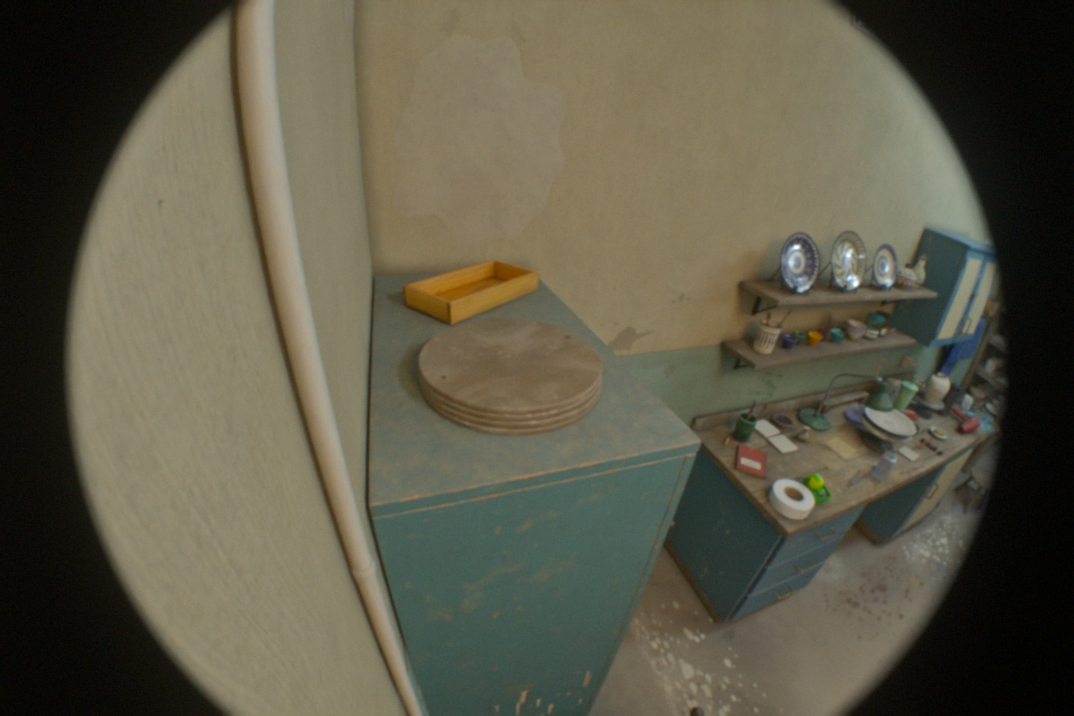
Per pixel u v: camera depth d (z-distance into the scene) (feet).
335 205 1.476
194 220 0.375
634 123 3.653
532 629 2.307
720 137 3.979
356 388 1.626
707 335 5.311
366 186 3.235
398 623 1.958
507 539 1.784
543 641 2.441
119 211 0.243
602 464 1.731
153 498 0.265
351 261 1.901
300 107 0.906
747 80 3.748
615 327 4.763
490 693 2.653
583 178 3.773
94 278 0.215
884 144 4.686
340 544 0.930
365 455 1.663
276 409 0.602
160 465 0.282
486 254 3.845
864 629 5.746
